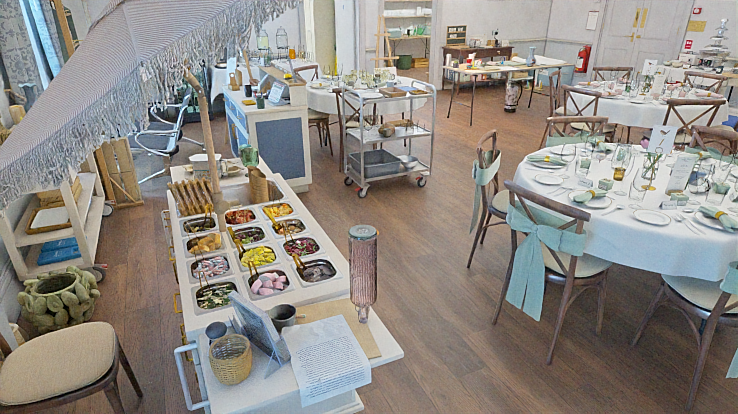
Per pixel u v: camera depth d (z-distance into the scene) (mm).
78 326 1902
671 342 2493
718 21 6647
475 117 6961
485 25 8835
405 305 2797
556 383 2236
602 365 2342
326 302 1555
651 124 4303
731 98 6672
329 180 4666
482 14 8714
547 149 3118
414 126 4482
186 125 6640
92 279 2647
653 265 2103
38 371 1675
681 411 2086
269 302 1534
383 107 4812
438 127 6462
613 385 2224
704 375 2280
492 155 3190
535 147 5607
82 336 1842
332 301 1560
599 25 8369
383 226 3742
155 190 4456
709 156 2884
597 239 2213
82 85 1146
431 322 2652
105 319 2697
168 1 1276
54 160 1074
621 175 2606
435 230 3674
